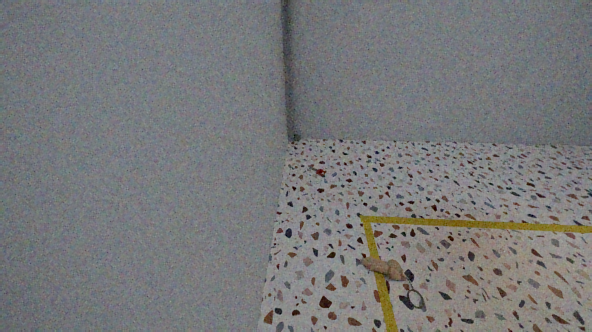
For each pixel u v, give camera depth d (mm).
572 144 631
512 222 411
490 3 426
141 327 79
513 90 537
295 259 355
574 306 297
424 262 349
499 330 276
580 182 501
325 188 492
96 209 61
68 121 54
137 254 77
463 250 366
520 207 441
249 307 237
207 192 130
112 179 66
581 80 512
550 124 593
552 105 557
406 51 493
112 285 67
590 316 287
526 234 390
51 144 50
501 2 424
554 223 409
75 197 56
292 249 370
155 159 85
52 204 51
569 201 453
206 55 124
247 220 221
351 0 436
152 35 81
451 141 650
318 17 459
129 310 74
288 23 453
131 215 74
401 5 437
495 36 463
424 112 592
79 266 57
